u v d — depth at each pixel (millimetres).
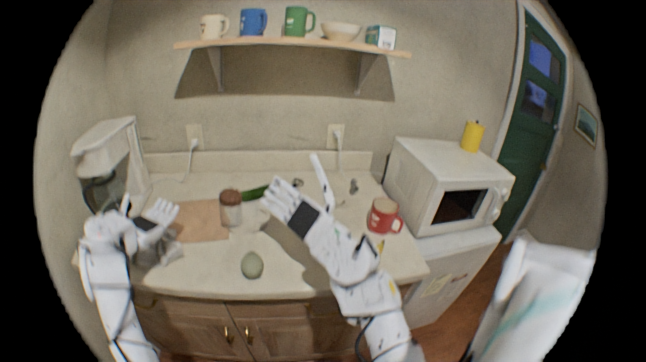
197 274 522
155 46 660
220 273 539
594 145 844
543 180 1528
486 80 951
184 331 666
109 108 724
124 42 601
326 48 803
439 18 771
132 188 680
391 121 1005
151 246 540
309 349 867
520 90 1007
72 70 380
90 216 607
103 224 294
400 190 893
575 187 1196
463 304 1351
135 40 616
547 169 1428
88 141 437
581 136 1055
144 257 508
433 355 1037
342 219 774
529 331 58
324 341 826
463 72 918
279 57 794
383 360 280
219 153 917
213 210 739
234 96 841
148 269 495
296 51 793
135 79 703
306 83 865
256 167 979
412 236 806
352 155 1024
